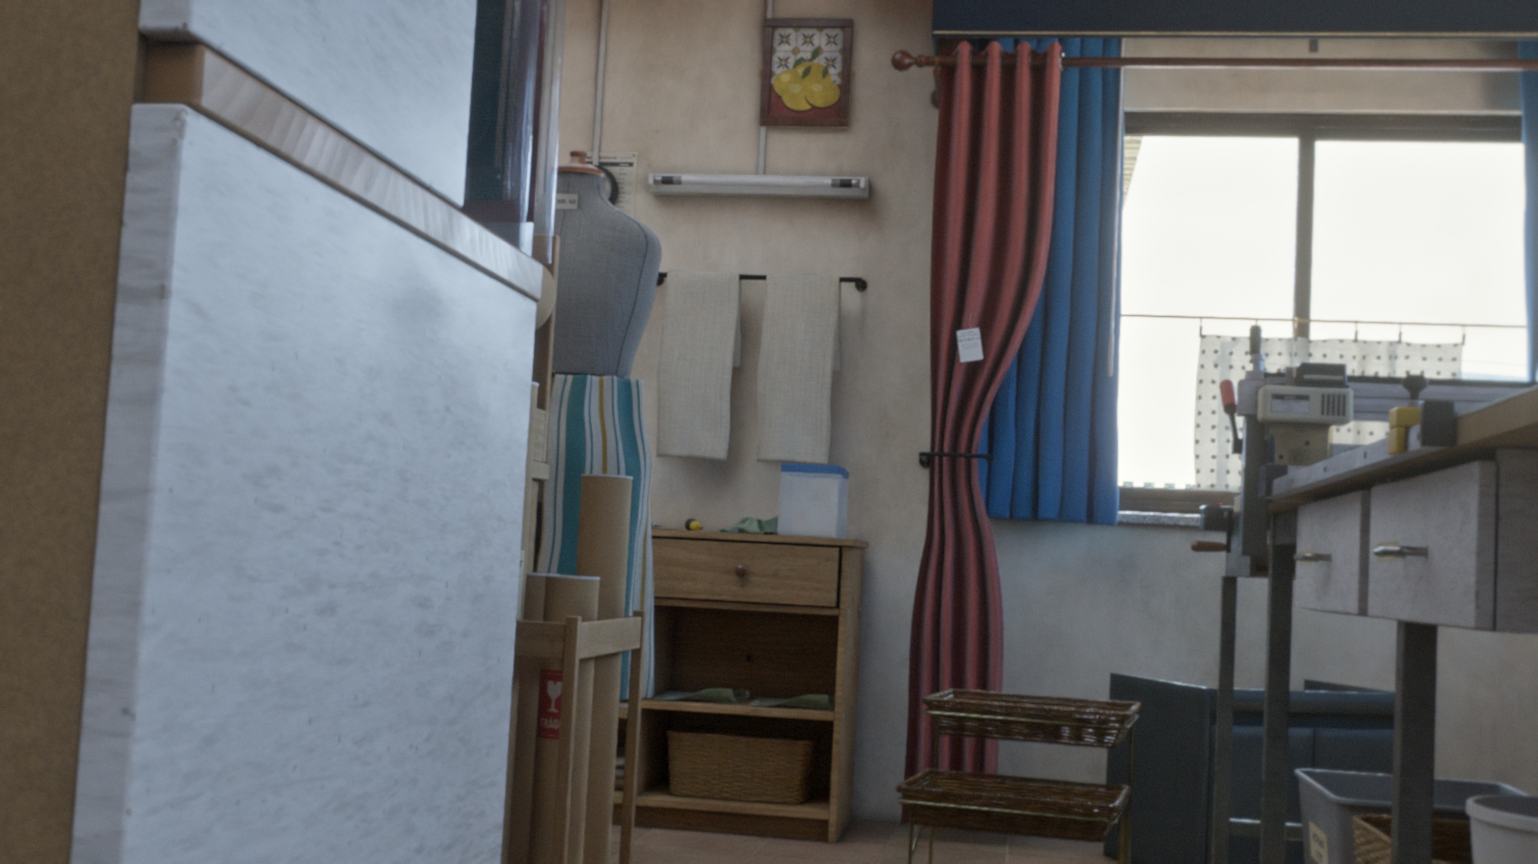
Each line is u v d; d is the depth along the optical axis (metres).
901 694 4.677
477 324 0.775
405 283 0.684
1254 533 2.694
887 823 4.627
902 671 4.682
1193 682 4.561
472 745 0.793
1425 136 4.660
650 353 4.864
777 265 4.827
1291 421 2.627
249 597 0.558
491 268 0.792
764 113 4.844
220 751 0.542
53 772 0.493
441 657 0.745
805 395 4.683
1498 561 1.515
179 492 0.509
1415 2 4.423
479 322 0.778
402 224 0.681
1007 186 4.516
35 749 0.495
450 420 0.744
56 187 0.508
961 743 4.423
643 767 4.416
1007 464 4.515
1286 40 4.660
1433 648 1.981
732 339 4.728
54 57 0.512
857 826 4.545
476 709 0.797
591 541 2.598
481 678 0.802
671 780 4.406
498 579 0.822
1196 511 4.633
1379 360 4.476
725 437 4.708
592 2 4.975
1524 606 1.508
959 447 4.476
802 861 3.965
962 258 4.498
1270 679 3.053
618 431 3.149
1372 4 4.439
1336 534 2.204
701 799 4.359
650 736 4.484
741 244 4.848
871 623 4.706
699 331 4.741
